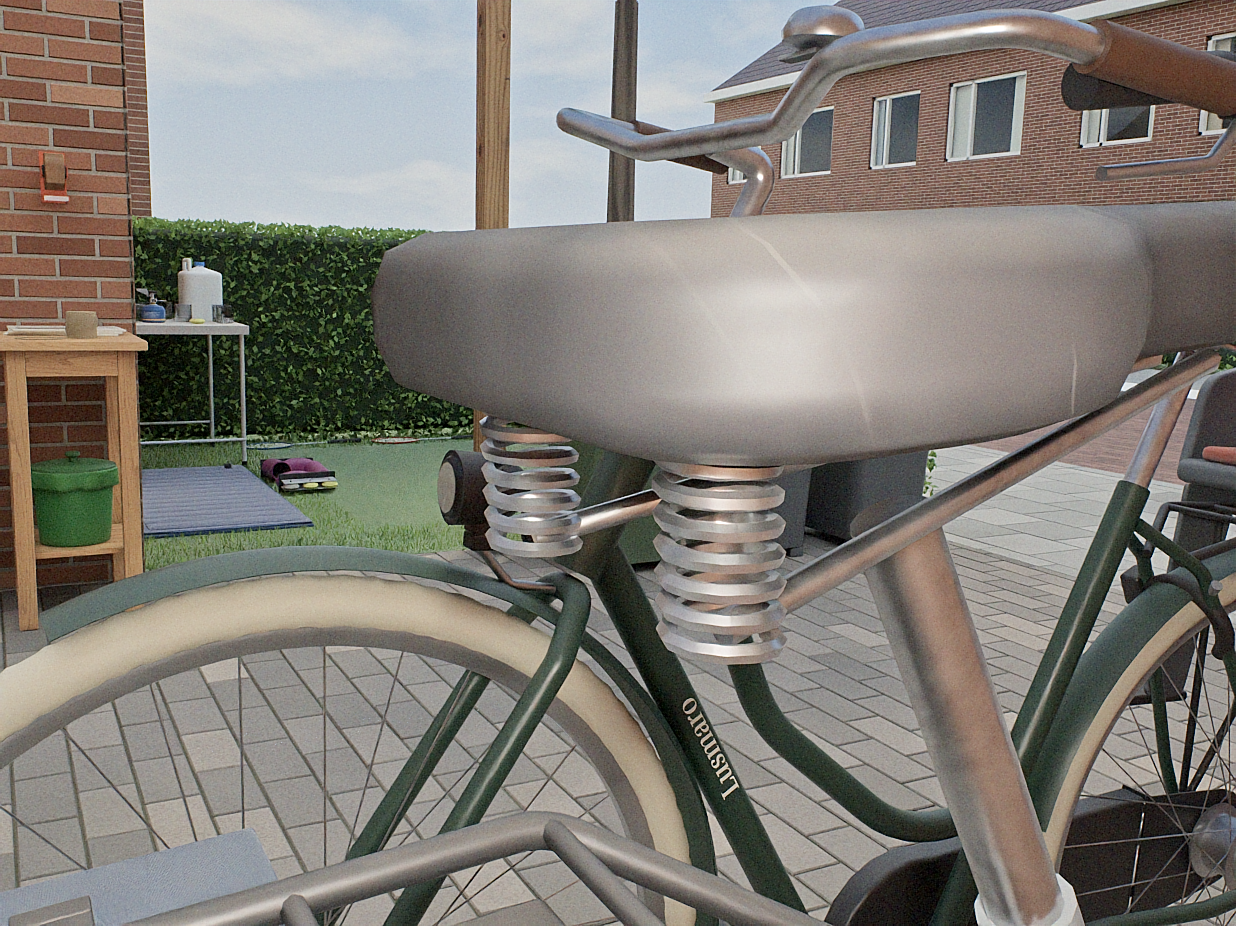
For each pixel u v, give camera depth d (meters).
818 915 1.888
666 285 0.202
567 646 0.879
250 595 0.802
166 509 4.698
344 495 5.243
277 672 2.938
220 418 6.688
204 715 2.646
